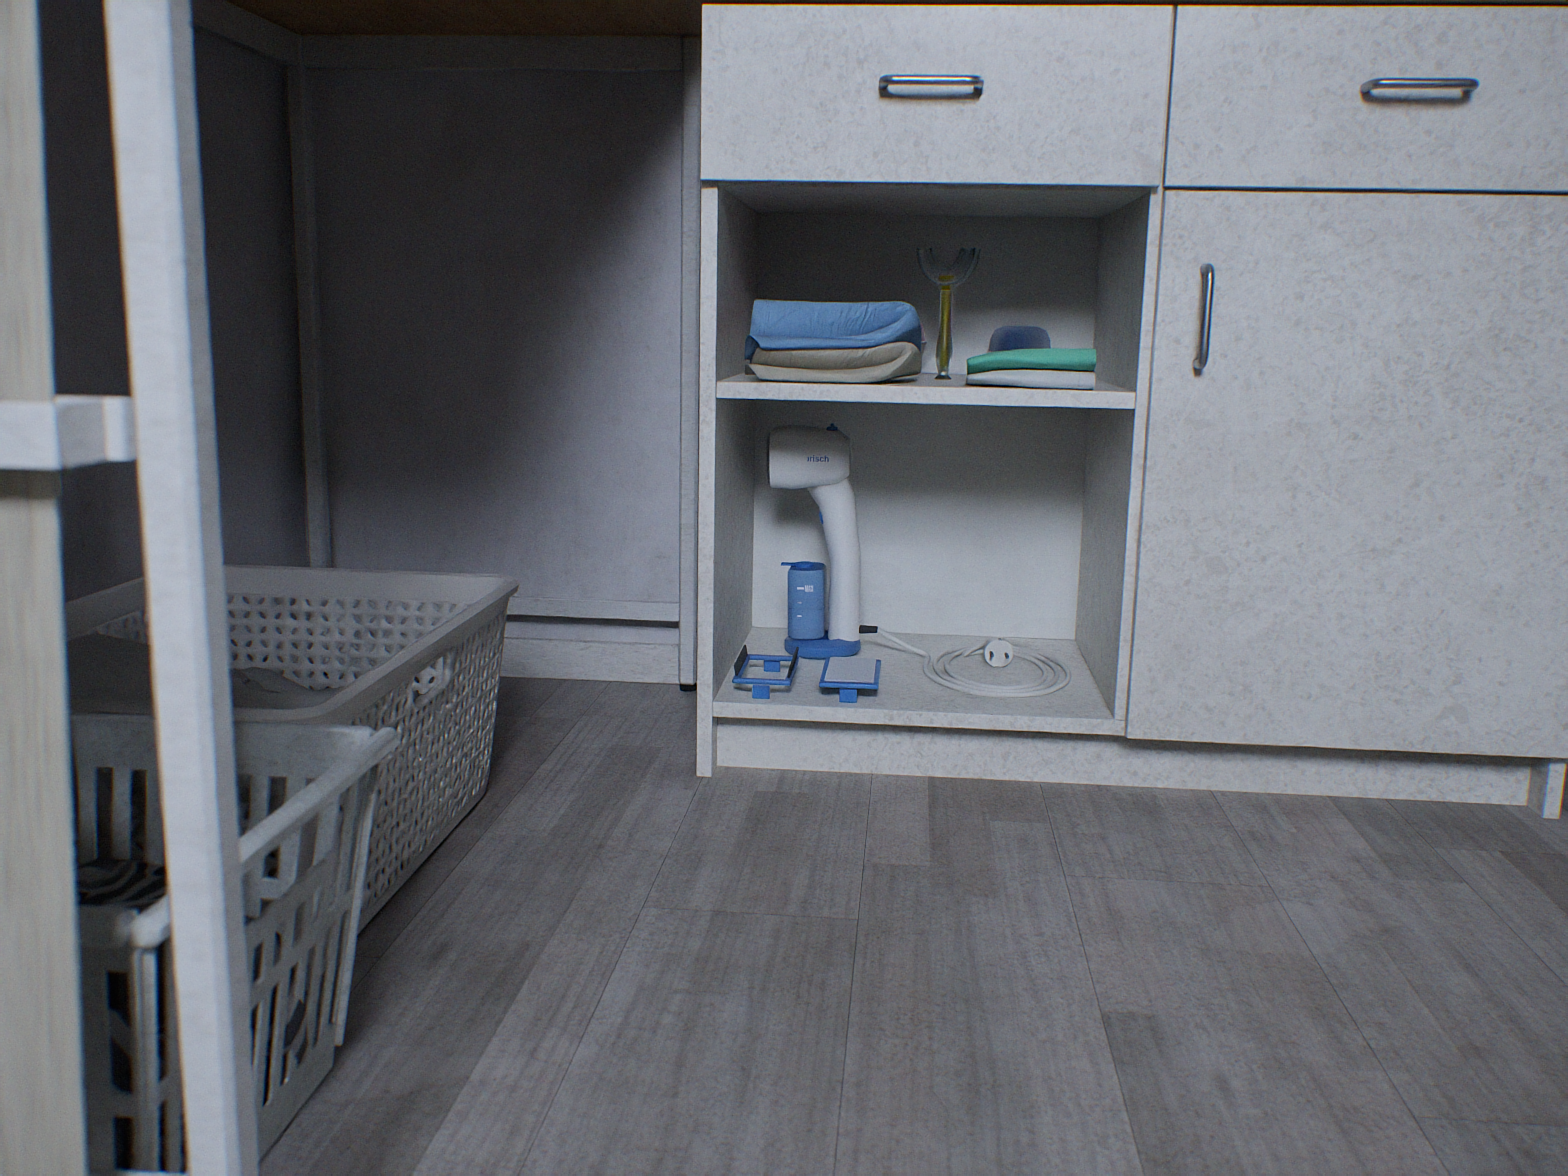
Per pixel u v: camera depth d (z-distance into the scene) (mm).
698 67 1784
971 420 1871
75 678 1136
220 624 587
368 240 1913
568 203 1879
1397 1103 952
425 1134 893
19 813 575
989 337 1848
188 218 549
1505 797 1555
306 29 1795
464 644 1346
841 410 1884
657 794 1531
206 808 587
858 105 1419
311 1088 927
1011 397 1484
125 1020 791
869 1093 951
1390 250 1400
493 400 1940
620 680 1989
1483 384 1417
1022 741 1592
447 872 1307
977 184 1433
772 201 1655
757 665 1740
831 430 1757
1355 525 1455
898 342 1508
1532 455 1426
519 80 1854
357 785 921
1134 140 1402
